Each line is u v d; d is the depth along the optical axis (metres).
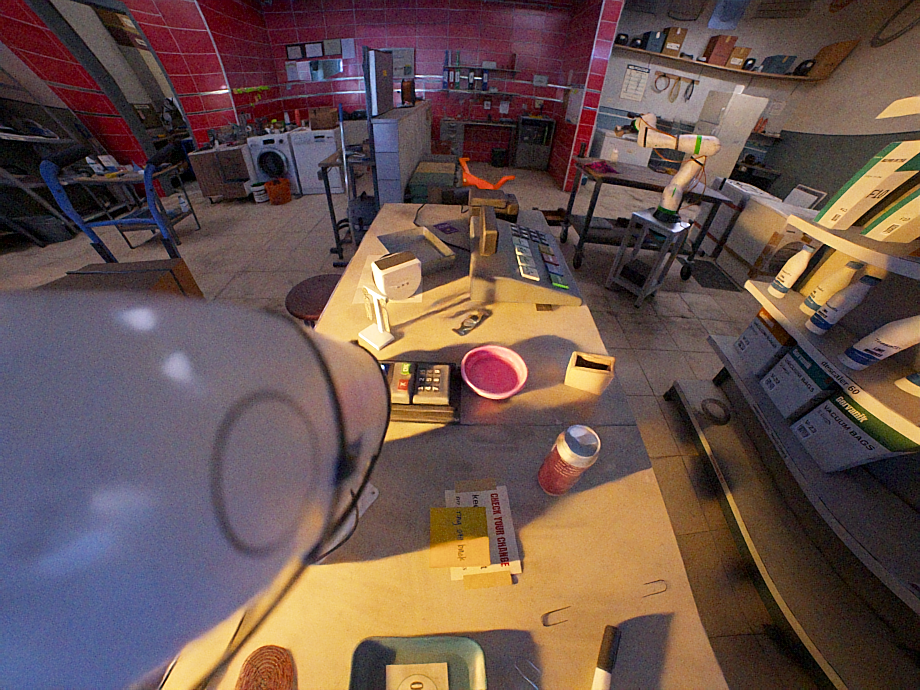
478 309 0.729
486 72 4.229
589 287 2.564
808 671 0.828
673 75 4.185
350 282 0.792
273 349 0.068
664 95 4.442
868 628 0.846
